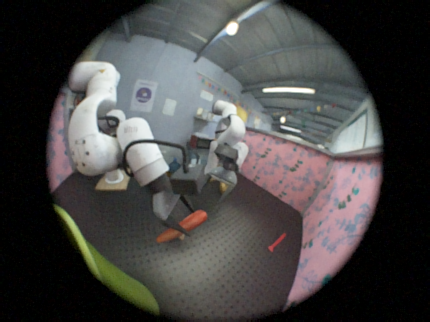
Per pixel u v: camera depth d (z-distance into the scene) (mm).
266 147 768
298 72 686
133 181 400
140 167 116
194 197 480
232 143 339
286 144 610
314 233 160
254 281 90
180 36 537
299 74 712
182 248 194
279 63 745
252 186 777
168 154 1620
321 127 1782
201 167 156
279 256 166
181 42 678
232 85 1795
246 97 2224
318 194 341
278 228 323
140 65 632
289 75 885
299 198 480
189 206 215
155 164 134
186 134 1695
